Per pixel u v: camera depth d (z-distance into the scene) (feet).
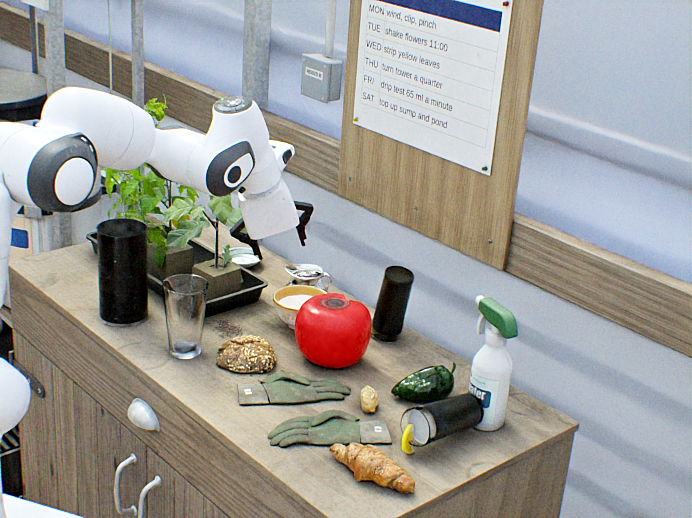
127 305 6.980
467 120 6.686
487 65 6.461
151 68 9.568
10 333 12.401
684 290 5.813
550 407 6.447
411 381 6.356
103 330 6.972
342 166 7.736
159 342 6.873
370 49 7.224
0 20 11.770
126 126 5.156
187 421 6.258
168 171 6.027
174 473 6.544
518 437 6.114
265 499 5.773
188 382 6.435
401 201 7.333
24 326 7.872
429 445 5.976
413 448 5.938
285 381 6.467
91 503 7.639
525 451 5.994
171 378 6.465
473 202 6.812
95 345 7.000
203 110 9.053
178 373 6.525
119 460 7.109
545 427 6.233
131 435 6.882
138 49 9.043
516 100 6.357
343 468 5.715
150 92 9.654
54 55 8.524
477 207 6.795
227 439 5.919
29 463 8.424
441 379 6.319
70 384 7.456
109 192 7.945
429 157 7.028
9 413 4.728
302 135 8.085
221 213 7.042
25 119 9.995
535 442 6.077
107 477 7.321
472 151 6.712
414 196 7.222
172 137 6.011
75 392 7.420
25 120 9.998
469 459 5.874
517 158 6.452
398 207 7.370
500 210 6.650
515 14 6.221
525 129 6.396
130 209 7.744
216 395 6.318
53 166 4.676
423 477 5.688
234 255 8.156
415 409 5.852
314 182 8.099
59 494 8.077
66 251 8.099
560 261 6.426
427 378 6.339
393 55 7.066
